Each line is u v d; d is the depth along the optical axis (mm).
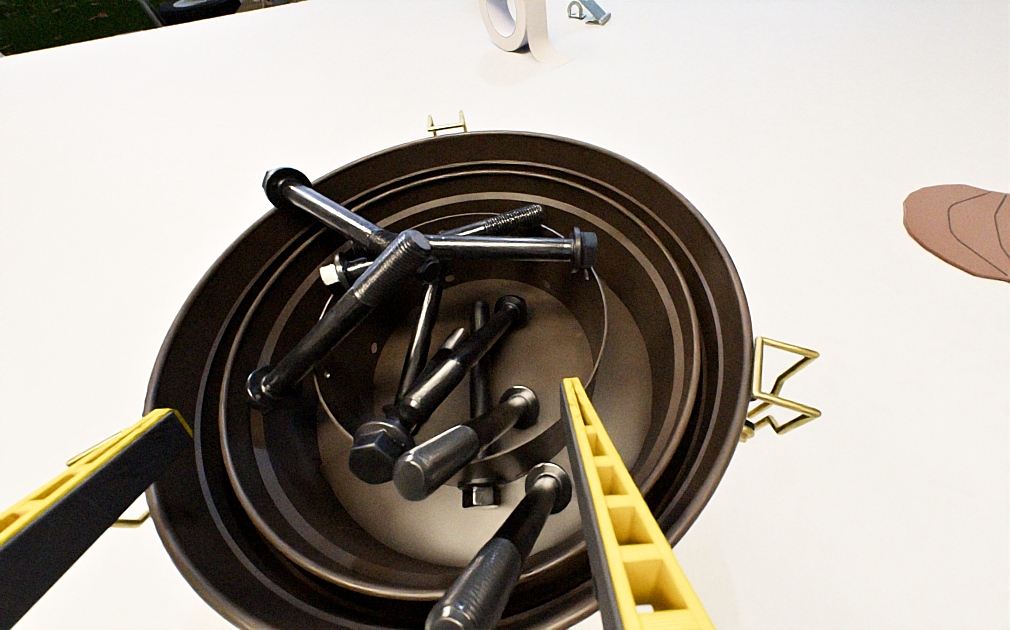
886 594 127
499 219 161
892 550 133
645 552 54
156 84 474
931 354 174
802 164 264
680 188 261
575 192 187
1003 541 132
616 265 194
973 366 169
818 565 133
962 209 223
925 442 153
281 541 102
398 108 373
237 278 155
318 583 112
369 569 109
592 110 336
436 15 535
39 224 308
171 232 285
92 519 74
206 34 583
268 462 132
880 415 161
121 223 298
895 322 186
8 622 61
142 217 301
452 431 95
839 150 270
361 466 103
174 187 323
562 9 501
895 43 358
